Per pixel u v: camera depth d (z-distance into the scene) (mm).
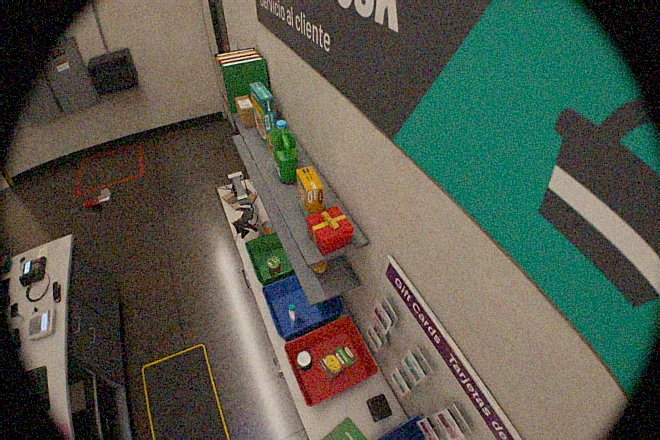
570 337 496
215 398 2285
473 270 694
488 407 767
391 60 695
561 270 473
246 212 1929
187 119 4689
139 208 3597
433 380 1033
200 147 4441
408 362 1045
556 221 456
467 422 898
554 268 484
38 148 3776
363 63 806
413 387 1159
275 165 1404
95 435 1612
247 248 1951
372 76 790
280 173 1361
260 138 1631
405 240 937
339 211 1156
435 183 718
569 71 357
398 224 944
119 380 2126
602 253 398
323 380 1582
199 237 3336
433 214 765
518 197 510
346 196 1264
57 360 1536
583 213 409
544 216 474
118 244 3229
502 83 461
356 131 994
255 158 1514
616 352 407
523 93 434
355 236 1206
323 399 1383
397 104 736
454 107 574
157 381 2331
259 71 1690
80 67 3296
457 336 842
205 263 3117
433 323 908
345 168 1177
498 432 754
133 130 4386
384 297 1132
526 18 380
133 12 3286
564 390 534
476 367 800
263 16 1451
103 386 2040
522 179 491
